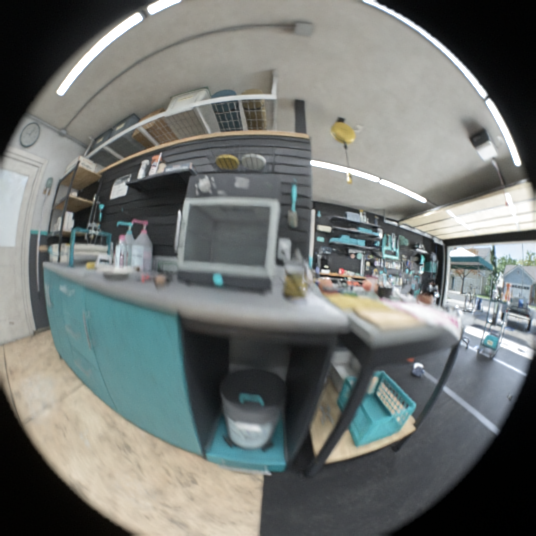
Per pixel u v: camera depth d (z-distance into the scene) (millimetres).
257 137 950
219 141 966
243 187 552
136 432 447
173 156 992
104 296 400
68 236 1000
